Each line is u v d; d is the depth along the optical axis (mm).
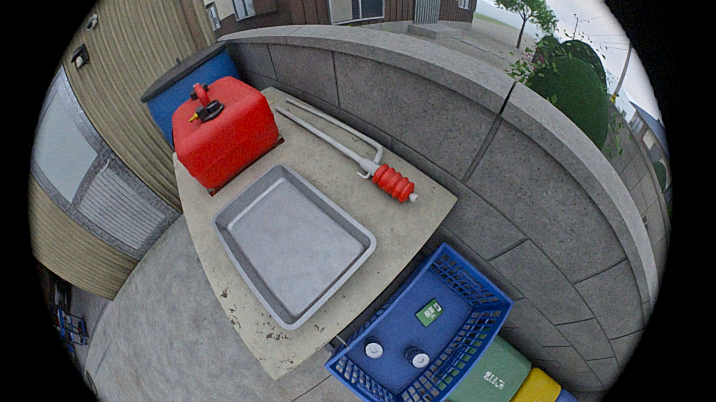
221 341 969
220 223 381
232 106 372
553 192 215
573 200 182
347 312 308
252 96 391
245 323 297
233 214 404
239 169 475
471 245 489
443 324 603
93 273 669
